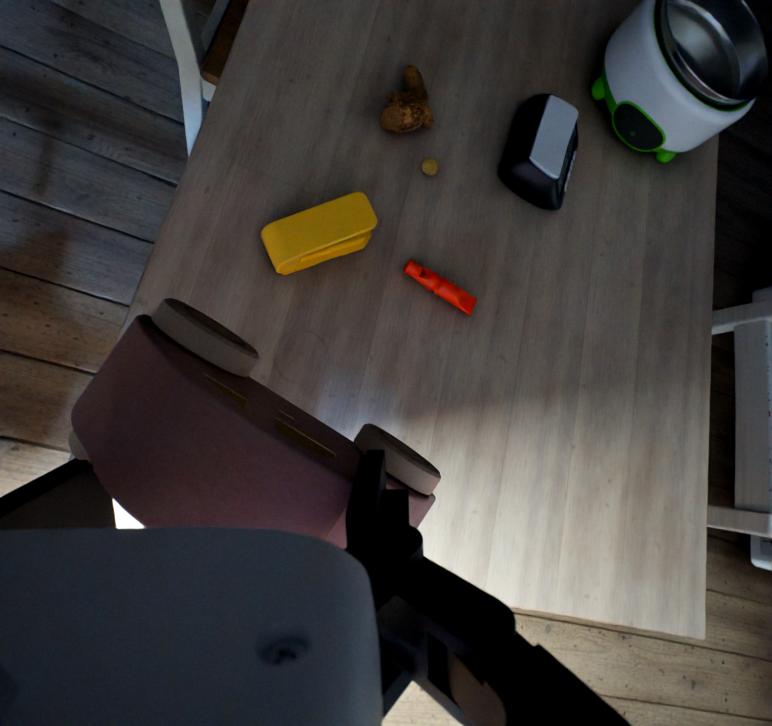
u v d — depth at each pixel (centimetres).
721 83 59.4
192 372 11.7
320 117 47.2
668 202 63.1
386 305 45.8
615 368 54.3
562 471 49.2
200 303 39.9
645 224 60.7
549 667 6.6
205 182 42.0
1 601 5.3
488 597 7.6
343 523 13.8
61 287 102.5
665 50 52.7
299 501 11.2
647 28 53.1
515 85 57.4
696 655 141.8
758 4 223.6
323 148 46.7
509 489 46.6
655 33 53.1
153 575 5.7
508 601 44.4
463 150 52.7
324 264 44.4
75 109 110.4
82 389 100.2
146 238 110.4
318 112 47.3
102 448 11.7
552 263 54.1
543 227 54.6
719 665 143.9
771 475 65.1
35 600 5.3
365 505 9.7
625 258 58.3
